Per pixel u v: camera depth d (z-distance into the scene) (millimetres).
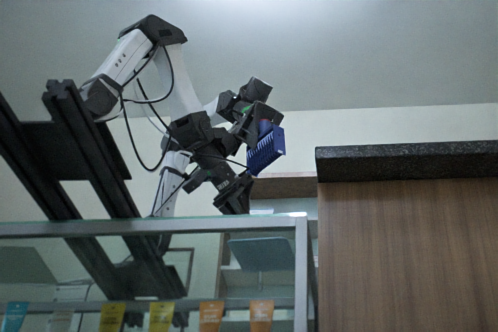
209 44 3456
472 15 3278
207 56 3531
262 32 3382
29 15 3293
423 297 1112
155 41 1445
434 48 3472
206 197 3566
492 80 3680
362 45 3456
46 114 3953
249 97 1620
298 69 3613
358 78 3671
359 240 1190
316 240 3329
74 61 3568
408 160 1213
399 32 3377
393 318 1092
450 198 1233
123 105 1275
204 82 3706
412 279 1134
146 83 3715
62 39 3431
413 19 3302
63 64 3589
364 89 3749
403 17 3291
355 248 1180
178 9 3255
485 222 1195
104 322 1255
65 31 3383
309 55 3521
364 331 1082
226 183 1456
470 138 3692
